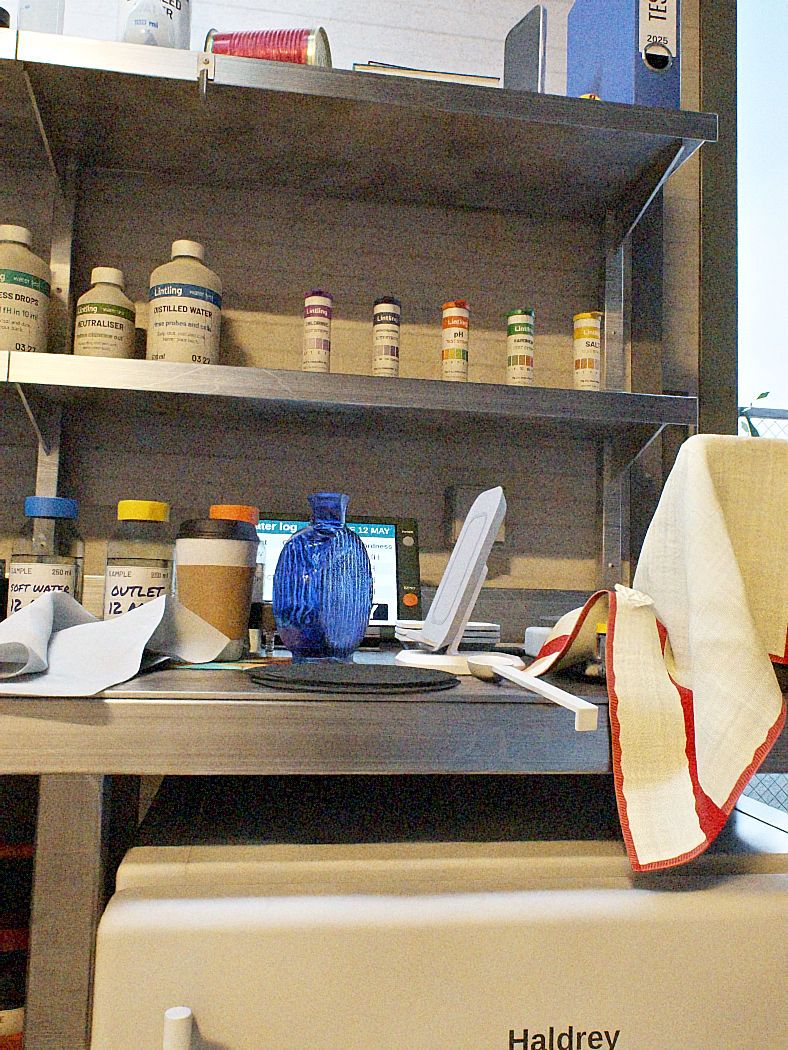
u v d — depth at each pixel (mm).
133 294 1042
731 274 1276
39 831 486
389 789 702
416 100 855
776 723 460
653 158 967
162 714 470
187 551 666
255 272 1066
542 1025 453
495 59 1136
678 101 908
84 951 485
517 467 1099
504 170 1004
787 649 566
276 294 1068
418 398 874
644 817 488
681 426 1241
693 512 529
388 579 919
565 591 1079
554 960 457
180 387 838
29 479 1007
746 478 567
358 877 507
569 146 947
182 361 917
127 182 1050
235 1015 430
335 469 1063
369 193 1071
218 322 954
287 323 1068
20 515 1003
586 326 960
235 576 667
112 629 604
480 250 1113
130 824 996
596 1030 457
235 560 667
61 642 586
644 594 545
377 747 487
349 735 485
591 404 901
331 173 1024
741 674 471
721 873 541
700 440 562
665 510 574
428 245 1103
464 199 1080
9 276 897
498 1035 449
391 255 1094
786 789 4646
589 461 1114
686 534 529
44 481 969
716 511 527
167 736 470
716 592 496
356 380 865
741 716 461
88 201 1042
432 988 446
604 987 460
